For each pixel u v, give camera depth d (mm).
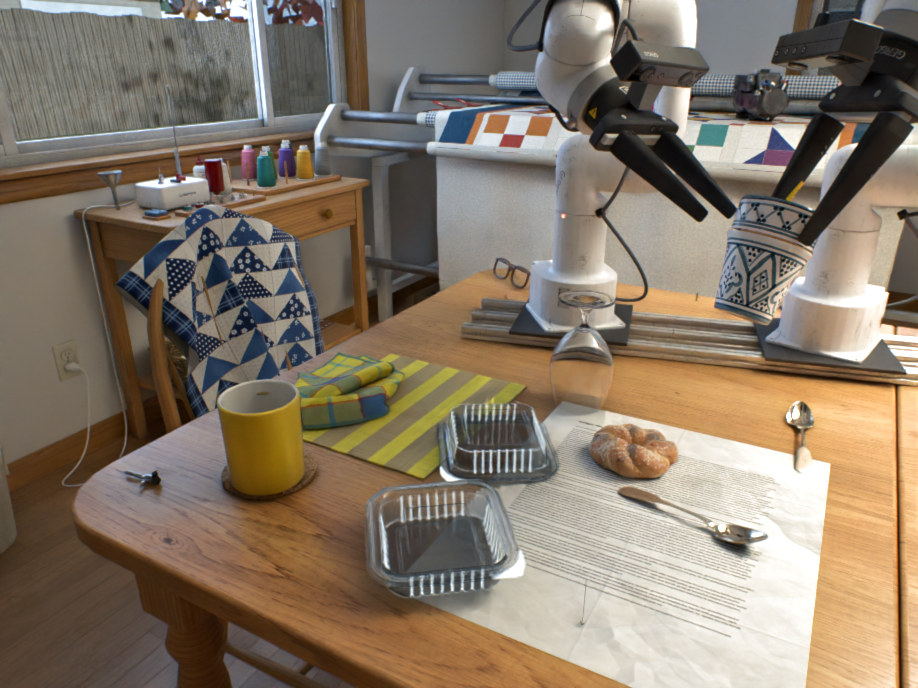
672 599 580
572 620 558
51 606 1614
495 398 914
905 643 539
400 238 3559
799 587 593
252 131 2651
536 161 2309
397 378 945
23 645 1507
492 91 4098
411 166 3520
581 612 566
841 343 974
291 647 553
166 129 2362
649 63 677
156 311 1077
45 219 1980
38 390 2059
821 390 945
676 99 946
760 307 650
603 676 508
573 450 798
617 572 610
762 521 678
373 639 539
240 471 691
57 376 2102
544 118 2344
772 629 550
